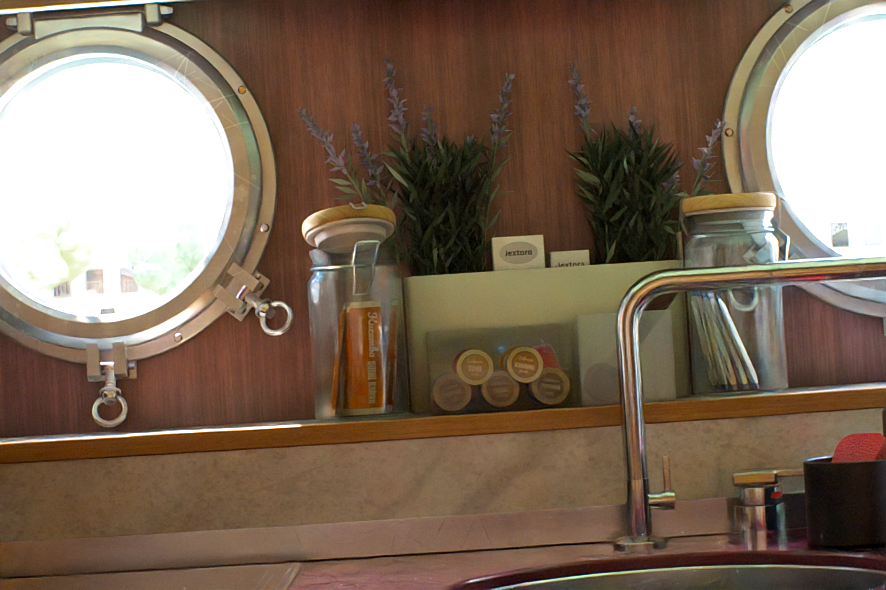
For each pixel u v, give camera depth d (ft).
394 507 6.638
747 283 6.463
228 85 7.069
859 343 7.158
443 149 7.167
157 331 7.029
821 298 7.130
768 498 6.427
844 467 5.983
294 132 7.166
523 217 7.163
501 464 6.642
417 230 7.021
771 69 7.062
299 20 7.174
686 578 6.147
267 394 7.149
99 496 6.636
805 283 6.476
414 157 7.087
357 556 6.622
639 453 6.451
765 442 6.646
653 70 7.174
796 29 7.065
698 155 7.169
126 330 7.019
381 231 6.830
